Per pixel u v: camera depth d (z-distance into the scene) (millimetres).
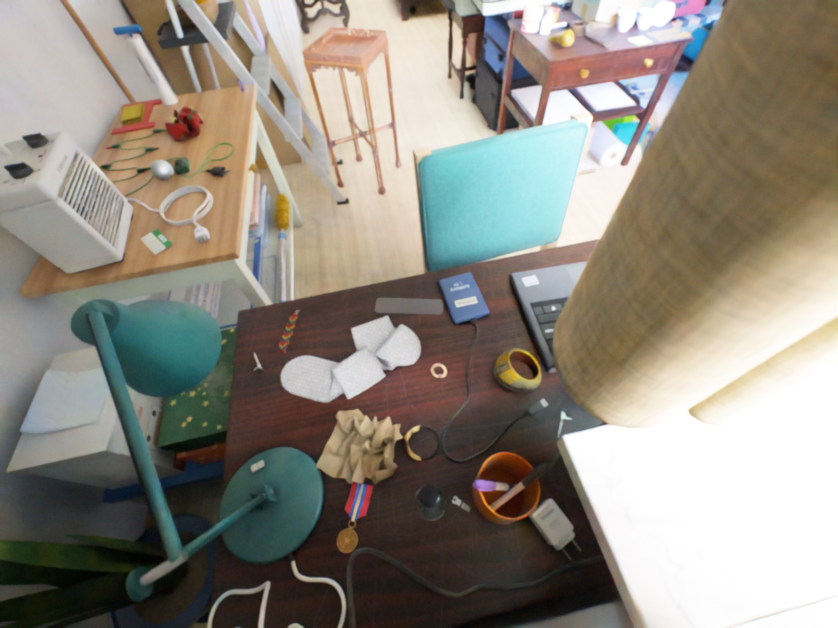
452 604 475
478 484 442
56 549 606
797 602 309
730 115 141
